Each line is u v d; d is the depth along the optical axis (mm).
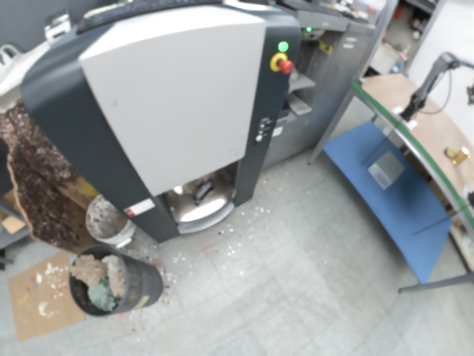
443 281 686
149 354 827
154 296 925
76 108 317
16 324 674
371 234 1322
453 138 811
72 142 367
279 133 1189
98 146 422
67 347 725
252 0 459
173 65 351
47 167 657
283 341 924
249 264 1189
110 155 466
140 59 305
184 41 320
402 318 927
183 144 560
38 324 744
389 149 1549
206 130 565
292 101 1204
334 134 1910
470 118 797
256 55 436
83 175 457
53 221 645
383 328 910
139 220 815
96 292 621
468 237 1066
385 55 1861
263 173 1577
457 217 1079
